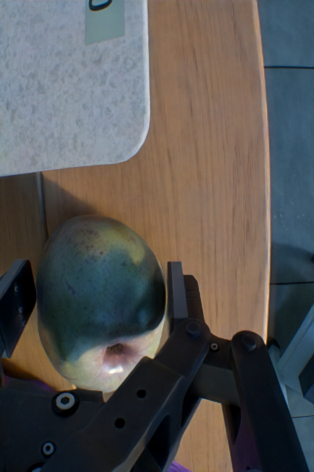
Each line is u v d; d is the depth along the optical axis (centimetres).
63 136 14.7
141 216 16.5
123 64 13.1
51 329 11.3
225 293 16.3
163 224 16.3
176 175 15.5
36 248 19.0
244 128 14.1
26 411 6.3
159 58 14.3
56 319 11.1
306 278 102.5
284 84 89.4
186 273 16.6
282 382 86.7
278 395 6.8
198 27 13.4
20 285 11.9
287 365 88.9
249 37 12.9
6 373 23.4
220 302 16.5
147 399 6.3
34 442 5.7
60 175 17.3
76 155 14.8
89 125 14.2
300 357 87.1
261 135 14.0
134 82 13.2
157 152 15.5
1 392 6.7
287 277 104.4
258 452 5.5
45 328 11.6
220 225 15.6
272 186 98.7
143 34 12.5
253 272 15.7
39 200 18.1
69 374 11.5
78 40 13.3
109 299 10.9
